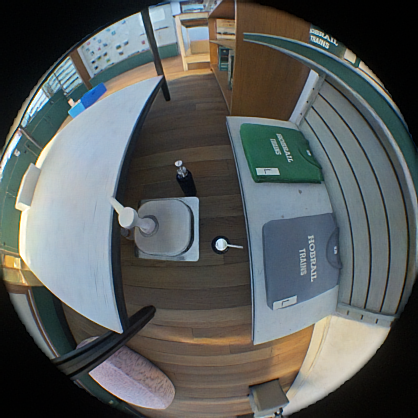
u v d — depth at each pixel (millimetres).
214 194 509
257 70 276
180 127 616
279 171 352
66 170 324
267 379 252
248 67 269
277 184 382
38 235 258
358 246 221
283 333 260
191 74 878
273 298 266
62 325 257
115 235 284
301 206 361
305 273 273
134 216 211
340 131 228
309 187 376
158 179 537
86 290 212
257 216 359
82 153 335
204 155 557
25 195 250
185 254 310
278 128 403
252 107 467
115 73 1364
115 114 382
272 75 285
